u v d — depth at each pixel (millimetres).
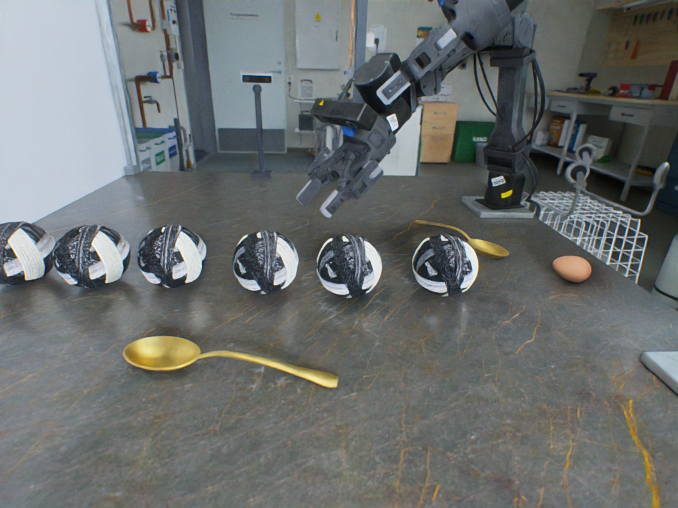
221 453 330
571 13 4755
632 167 3356
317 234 786
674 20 3587
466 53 656
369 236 785
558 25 4802
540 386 414
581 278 612
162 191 1028
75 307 522
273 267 522
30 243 543
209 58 4576
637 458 338
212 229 793
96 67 1019
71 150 918
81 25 953
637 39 4038
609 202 2020
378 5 4611
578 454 340
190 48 4692
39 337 462
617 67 4345
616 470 327
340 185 550
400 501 297
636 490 311
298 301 553
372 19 4668
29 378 402
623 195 3453
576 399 399
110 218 833
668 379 419
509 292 596
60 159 879
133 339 464
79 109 948
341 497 299
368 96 559
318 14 4511
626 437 358
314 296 567
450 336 489
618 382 423
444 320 521
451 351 462
